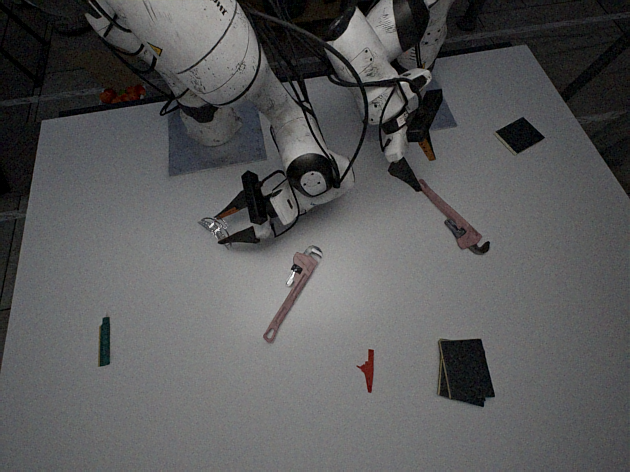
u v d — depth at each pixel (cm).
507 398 59.7
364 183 78.1
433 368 61.8
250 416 58.8
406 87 46.9
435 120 84.5
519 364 62.0
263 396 60.0
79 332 64.7
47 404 59.7
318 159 46.6
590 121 198.6
